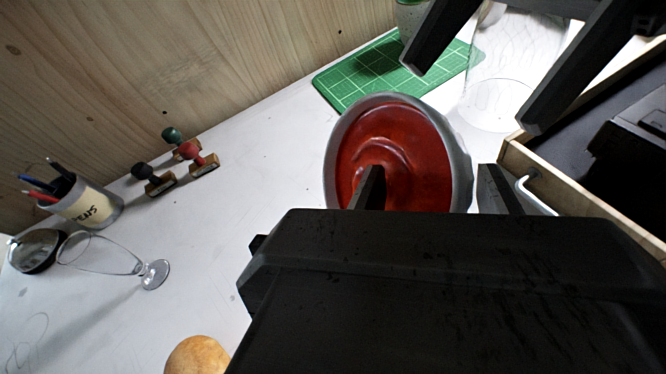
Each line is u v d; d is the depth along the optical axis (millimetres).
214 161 540
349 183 189
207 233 472
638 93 405
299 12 558
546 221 75
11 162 497
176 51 503
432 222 82
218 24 506
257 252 94
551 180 343
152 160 616
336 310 65
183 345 332
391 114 160
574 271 61
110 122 529
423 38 158
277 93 645
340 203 197
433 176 140
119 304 436
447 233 77
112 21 436
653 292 55
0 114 447
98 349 403
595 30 105
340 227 86
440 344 55
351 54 656
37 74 436
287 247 82
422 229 80
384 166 161
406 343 56
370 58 630
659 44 408
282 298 70
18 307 478
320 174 485
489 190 113
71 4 403
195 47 513
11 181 517
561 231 71
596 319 55
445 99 514
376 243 78
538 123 117
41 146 502
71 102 480
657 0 101
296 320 64
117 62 473
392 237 79
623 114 305
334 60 668
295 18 562
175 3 458
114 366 384
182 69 527
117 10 430
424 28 157
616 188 340
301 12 560
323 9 576
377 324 61
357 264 73
